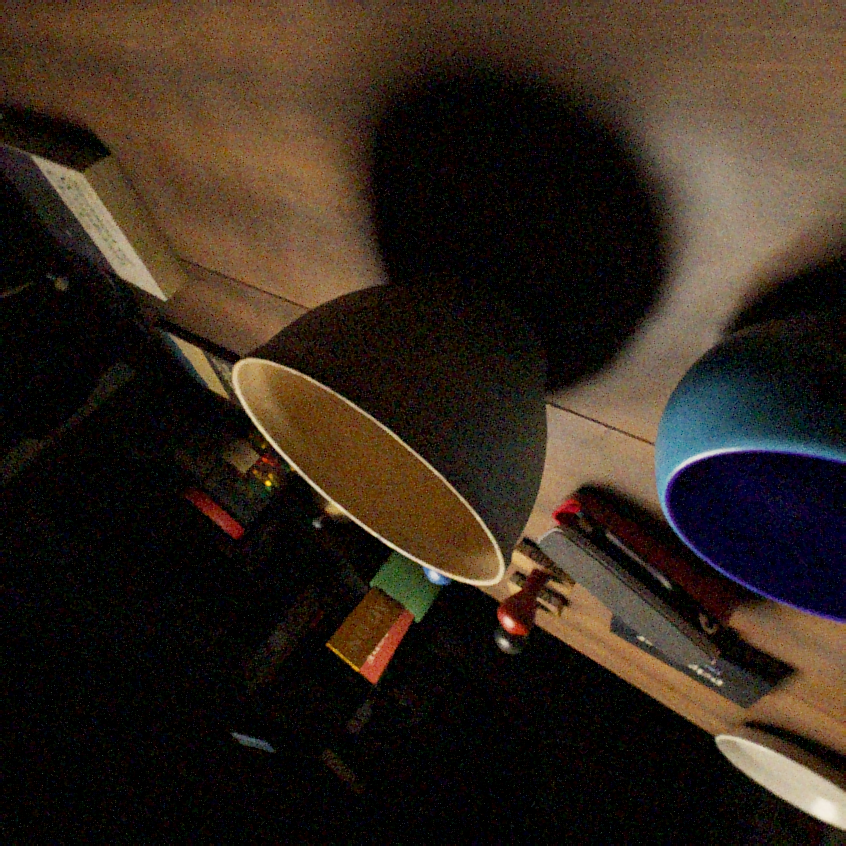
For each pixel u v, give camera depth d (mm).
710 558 198
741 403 151
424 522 319
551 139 183
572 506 360
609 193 185
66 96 381
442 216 242
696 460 163
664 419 186
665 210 177
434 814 15220
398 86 205
